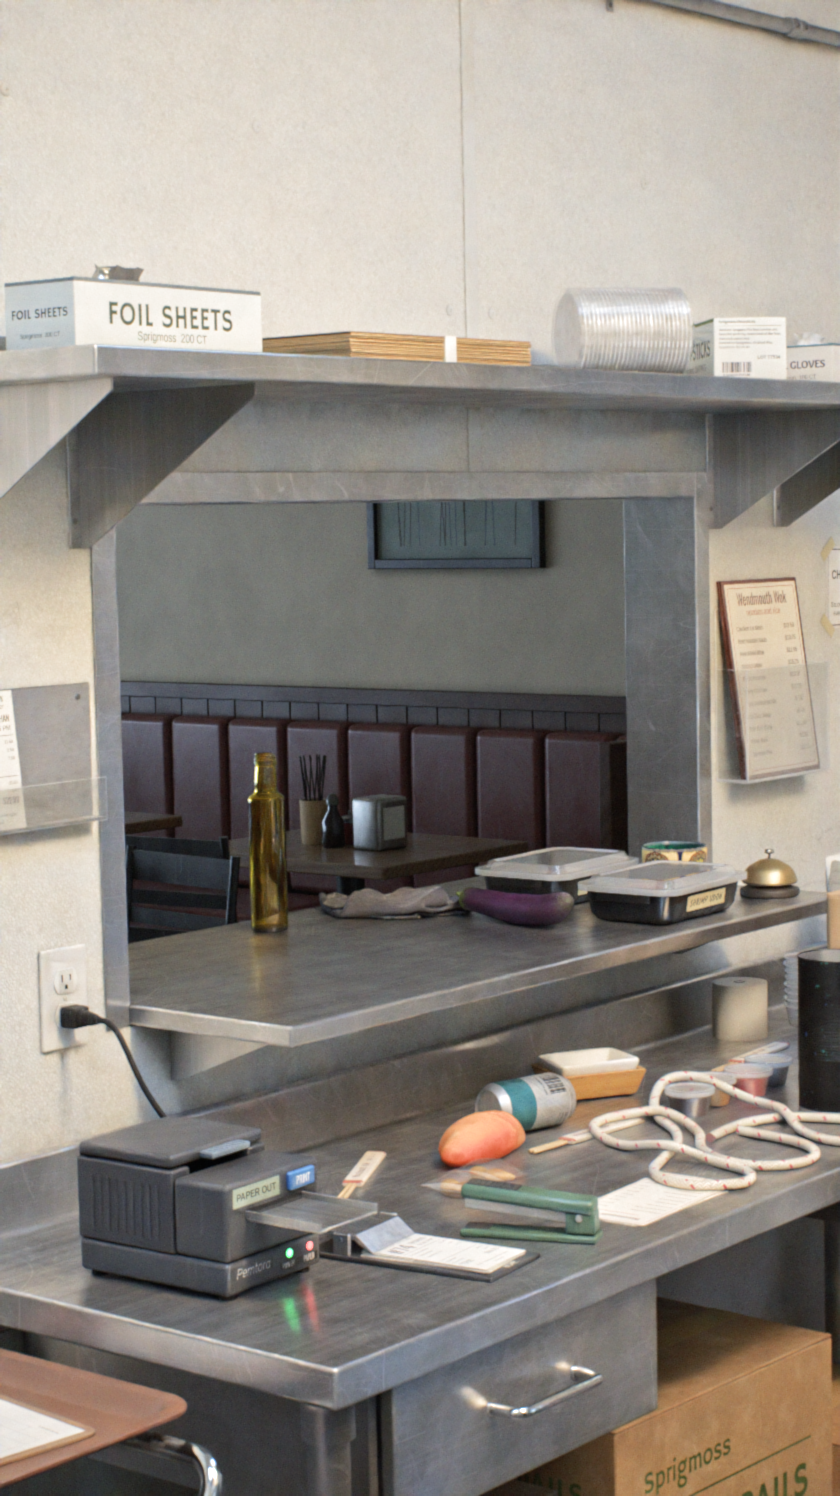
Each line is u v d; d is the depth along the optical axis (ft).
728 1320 11.340
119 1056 10.017
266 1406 8.526
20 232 9.472
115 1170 8.829
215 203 10.241
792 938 13.794
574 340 11.314
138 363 8.576
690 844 12.709
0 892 9.520
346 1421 8.081
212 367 8.844
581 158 12.086
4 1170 9.437
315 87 10.662
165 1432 8.829
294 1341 8.188
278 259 10.532
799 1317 14.001
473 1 11.430
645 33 12.442
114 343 8.930
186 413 9.358
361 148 10.896
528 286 11.813
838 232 13.878
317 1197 8.828
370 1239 9.085
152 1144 8.860
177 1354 8.322
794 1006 13.531
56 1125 9.778
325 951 11.178
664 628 13.069
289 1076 10.774
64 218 9.634
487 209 11.562
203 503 10.236
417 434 11.249
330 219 10.764
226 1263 8.594
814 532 13.807
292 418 10.633
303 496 10.683
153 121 9.965
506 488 11.724
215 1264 8.609
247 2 10.336
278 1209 8.729
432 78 11.235
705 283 12.919
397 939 11.456
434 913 12.051
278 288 10.539
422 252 11.228
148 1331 8.396
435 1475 8.420
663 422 12.684
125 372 8.533
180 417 9.378
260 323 9.524
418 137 11.178
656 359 11.359
